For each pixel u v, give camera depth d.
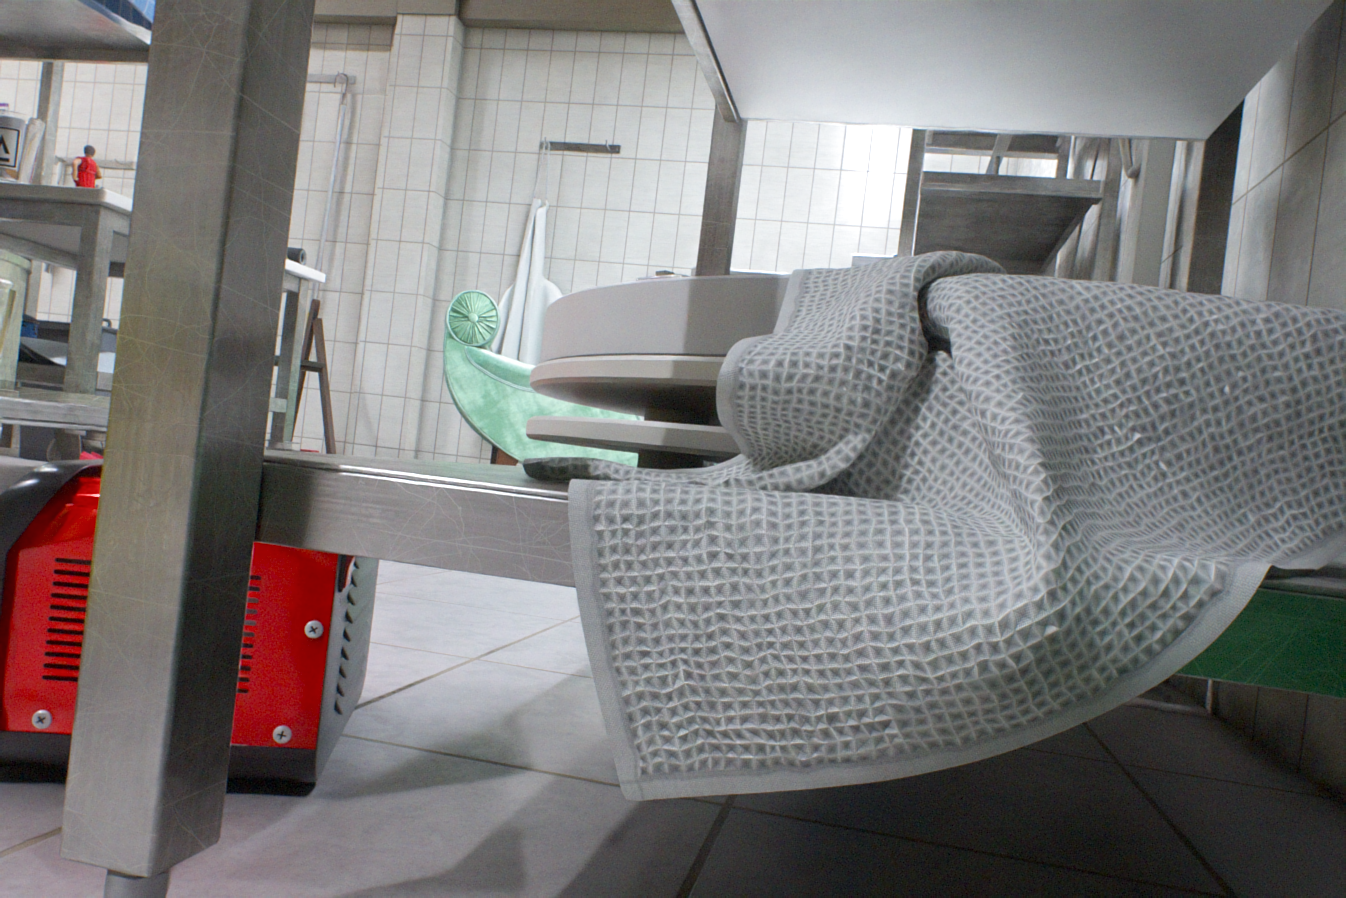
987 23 0.968
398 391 4.889
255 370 0.386
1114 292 0.433
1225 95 1.067
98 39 1.848
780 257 4.661
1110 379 0.415
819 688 0.343
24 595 0.544
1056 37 0.980
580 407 3.756
